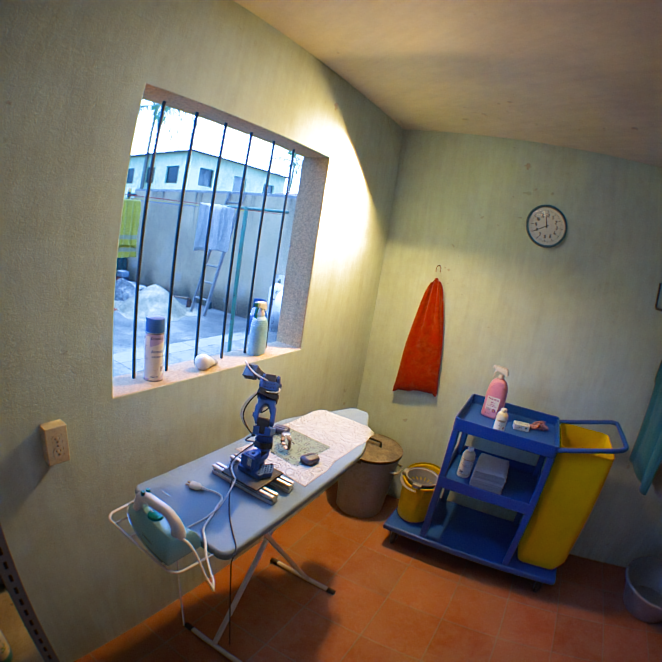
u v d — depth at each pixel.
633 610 1.426
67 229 0.864
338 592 1.733
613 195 1.834
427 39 1.192
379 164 2.232
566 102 1.378
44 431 0.864
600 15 0.732
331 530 2.228
